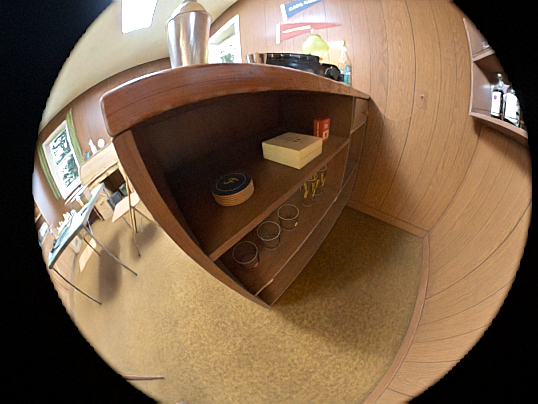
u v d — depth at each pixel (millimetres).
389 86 576
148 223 1154
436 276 394
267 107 640
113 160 1112
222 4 595
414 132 610
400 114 625
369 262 792
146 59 1028
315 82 202
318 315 566
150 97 57
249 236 538
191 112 380
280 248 489
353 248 911
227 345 400
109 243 777
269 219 609
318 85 212
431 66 292
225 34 1087
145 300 481
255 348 405
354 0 272
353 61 624
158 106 65
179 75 66
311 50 594
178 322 446
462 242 291
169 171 390
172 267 789
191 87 79
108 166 1046
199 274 783
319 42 544
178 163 410
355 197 1186
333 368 260
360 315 509
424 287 442
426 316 251
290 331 499
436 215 670
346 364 263
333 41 601
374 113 746
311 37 551
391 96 604
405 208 875
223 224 219
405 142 688
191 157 445
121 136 53
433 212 687
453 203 502
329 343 406
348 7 342
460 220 374
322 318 546
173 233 115
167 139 349
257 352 384
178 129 368
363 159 974
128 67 844
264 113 641
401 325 348
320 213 617
